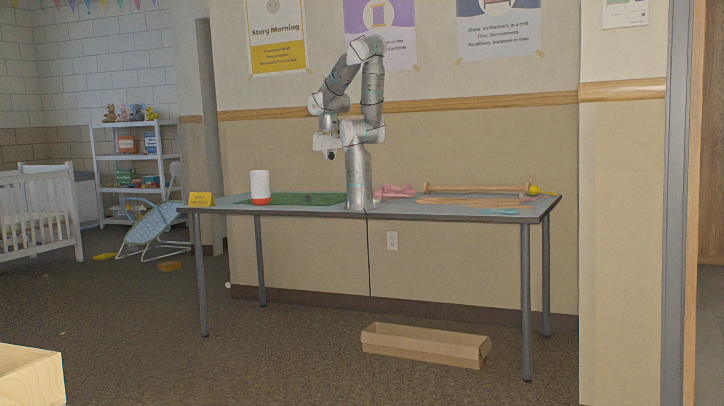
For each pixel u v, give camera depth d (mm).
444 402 2499
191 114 5307
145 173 7221
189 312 3852
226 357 3085
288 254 3871
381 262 3603
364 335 3045
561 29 3003
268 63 3725
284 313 3738
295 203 3178
